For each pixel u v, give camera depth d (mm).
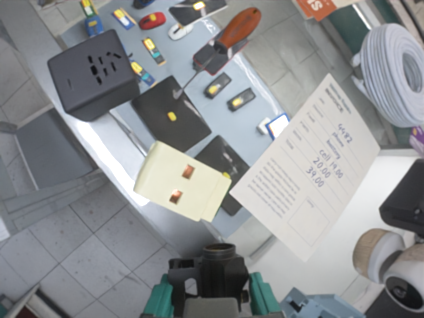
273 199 250
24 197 231
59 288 1022
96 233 1079
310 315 266
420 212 219
